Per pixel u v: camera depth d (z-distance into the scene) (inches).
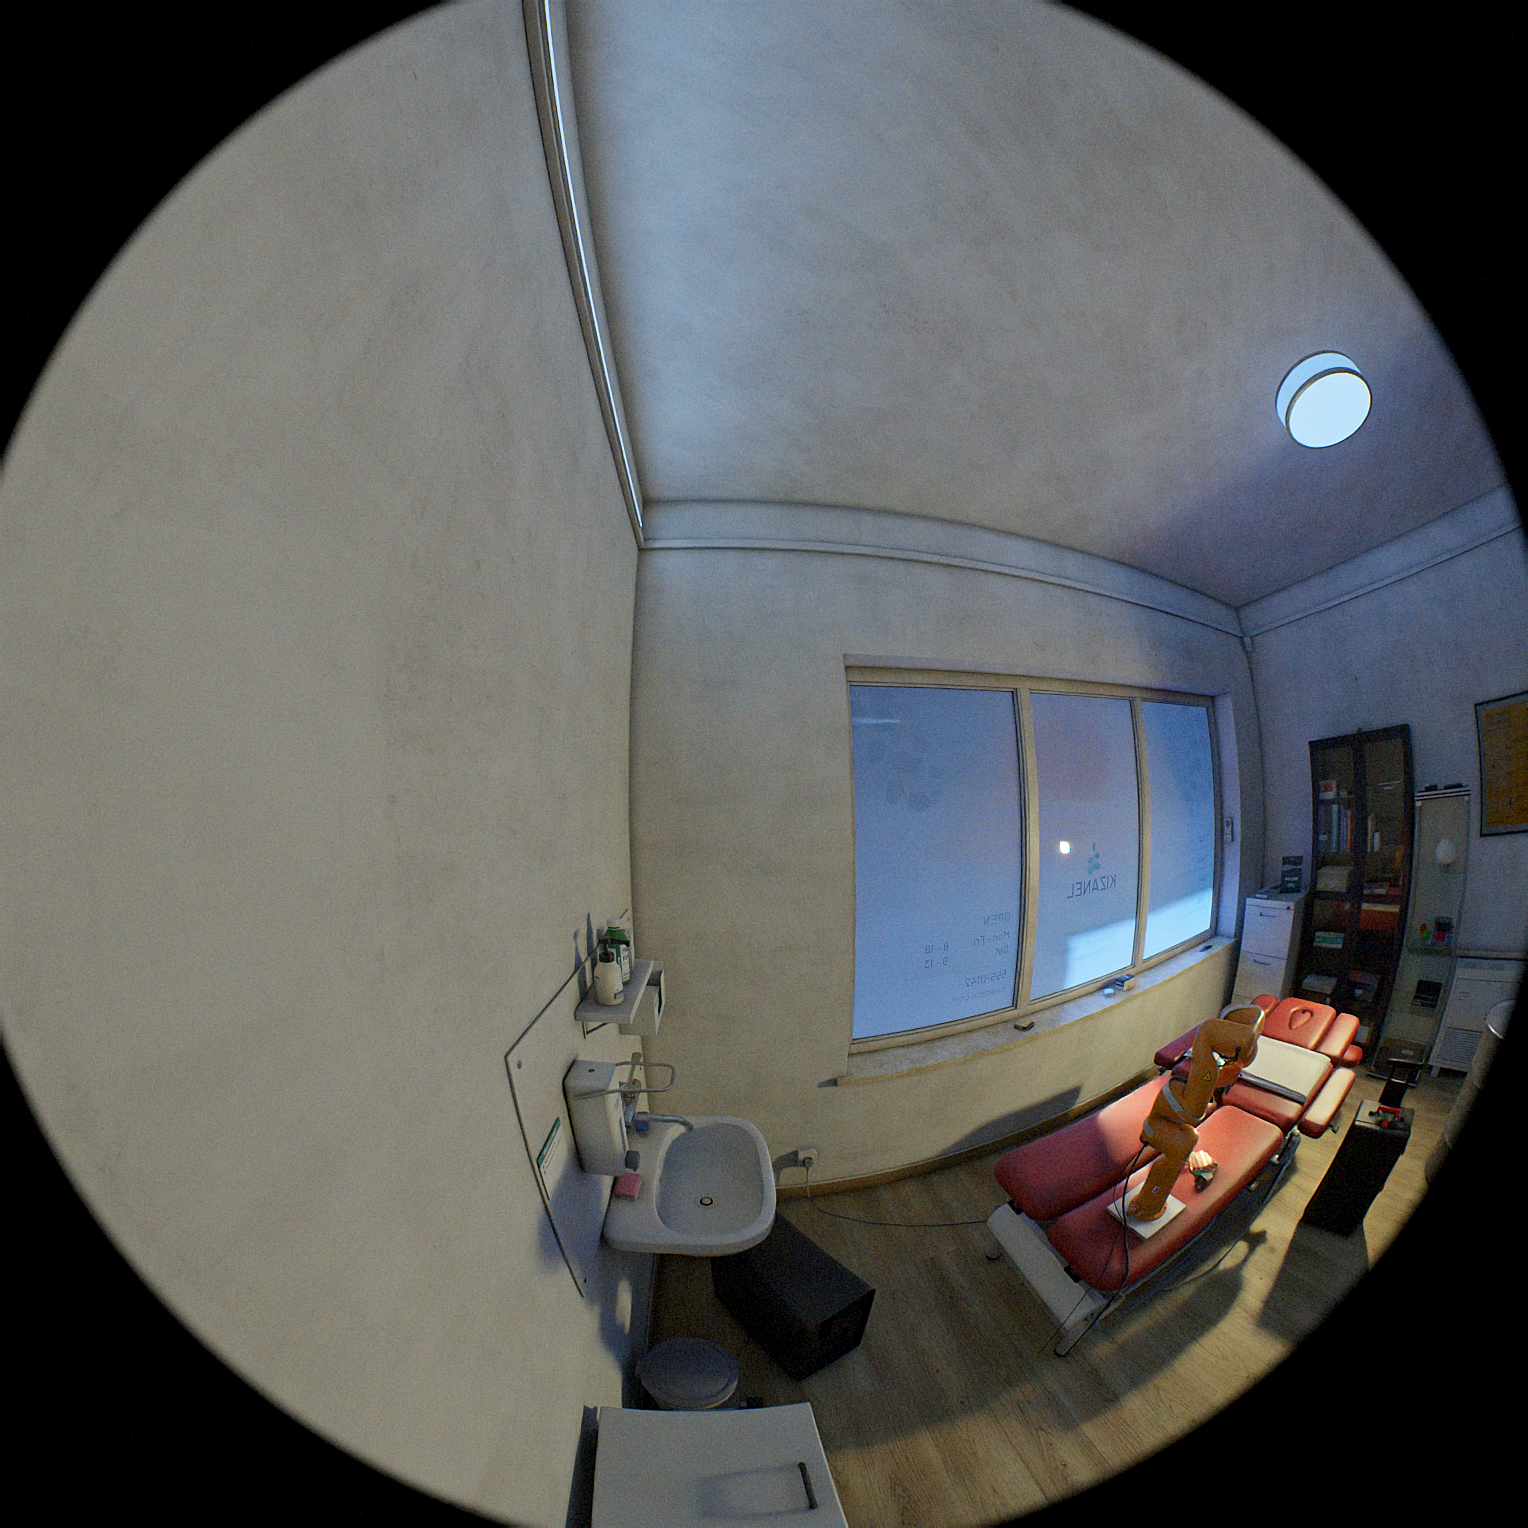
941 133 10.39
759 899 63.31
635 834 62.95
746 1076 59.88
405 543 13.27
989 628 71.28
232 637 6.04
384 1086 9.74
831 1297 24.28
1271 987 52.39
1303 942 49.41
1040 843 75.82
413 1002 12.95
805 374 43.03
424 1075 12.23
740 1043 60.51
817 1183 57.51
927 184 16.26
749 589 68.35
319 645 9.51
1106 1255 16.22
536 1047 23.19
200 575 4.61
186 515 3.67
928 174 15.14
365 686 11.98
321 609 9.38
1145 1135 23.55
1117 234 13.72
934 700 76.96
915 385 43.07
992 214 17.60
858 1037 69.25
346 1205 5.32
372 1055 9.74
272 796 7.72
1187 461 40.97
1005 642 71.27
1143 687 81.25
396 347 8.96
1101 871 76.44
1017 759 77.20
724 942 62.20
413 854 14.70
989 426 47.97
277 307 3.28
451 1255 8.32
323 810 9.84
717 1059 59.91
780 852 64.30
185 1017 3.29
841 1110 60.12
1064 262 20.02
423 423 12.35
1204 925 77.95
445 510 15.64
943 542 72.53
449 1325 5.23
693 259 26.74
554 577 31.15
